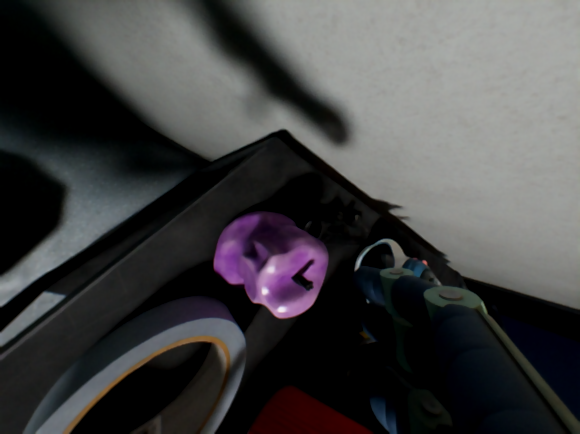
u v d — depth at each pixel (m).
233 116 0.389
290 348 0.213
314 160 0.418
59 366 0.123
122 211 0.665
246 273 0.153
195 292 0.175
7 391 0.110
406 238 0.433
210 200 0.204
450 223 0.423
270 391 0.190
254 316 0.199
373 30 0.162
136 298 0.151
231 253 0.177
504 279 0.625
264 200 0.242
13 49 0.562
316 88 0.241
